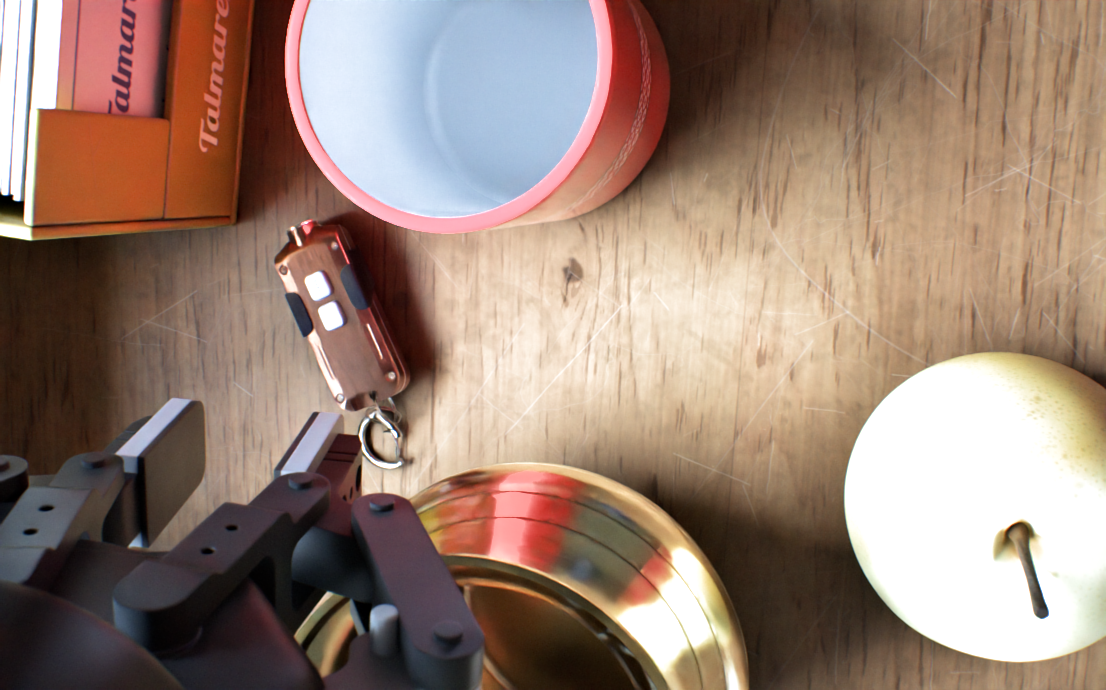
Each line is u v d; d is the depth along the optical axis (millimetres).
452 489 315
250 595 196
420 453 381
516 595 377
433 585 202
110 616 187
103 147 308
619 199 354
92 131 302
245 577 203
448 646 184
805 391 347
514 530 298
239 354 393
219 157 368
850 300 341
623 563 294
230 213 380
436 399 377
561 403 367
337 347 366
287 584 219
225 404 396
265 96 378
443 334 373
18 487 231
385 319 370
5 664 134
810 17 333
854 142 335
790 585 356
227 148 372
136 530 248
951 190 330
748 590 359
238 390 395
